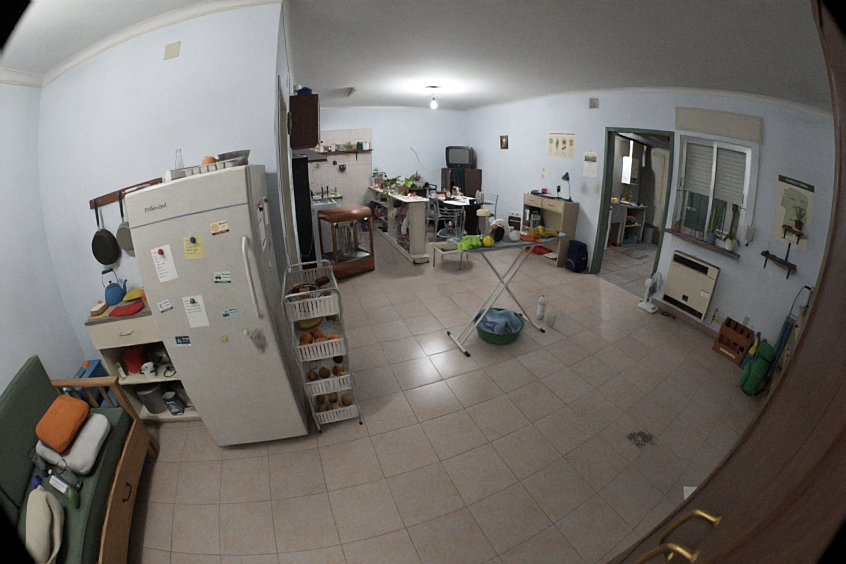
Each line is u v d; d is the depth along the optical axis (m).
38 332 0.687
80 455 0.501
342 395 1.733
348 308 3.052
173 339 1.001
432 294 3.366
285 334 1.547
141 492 0.834
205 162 1.006
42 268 0.784
